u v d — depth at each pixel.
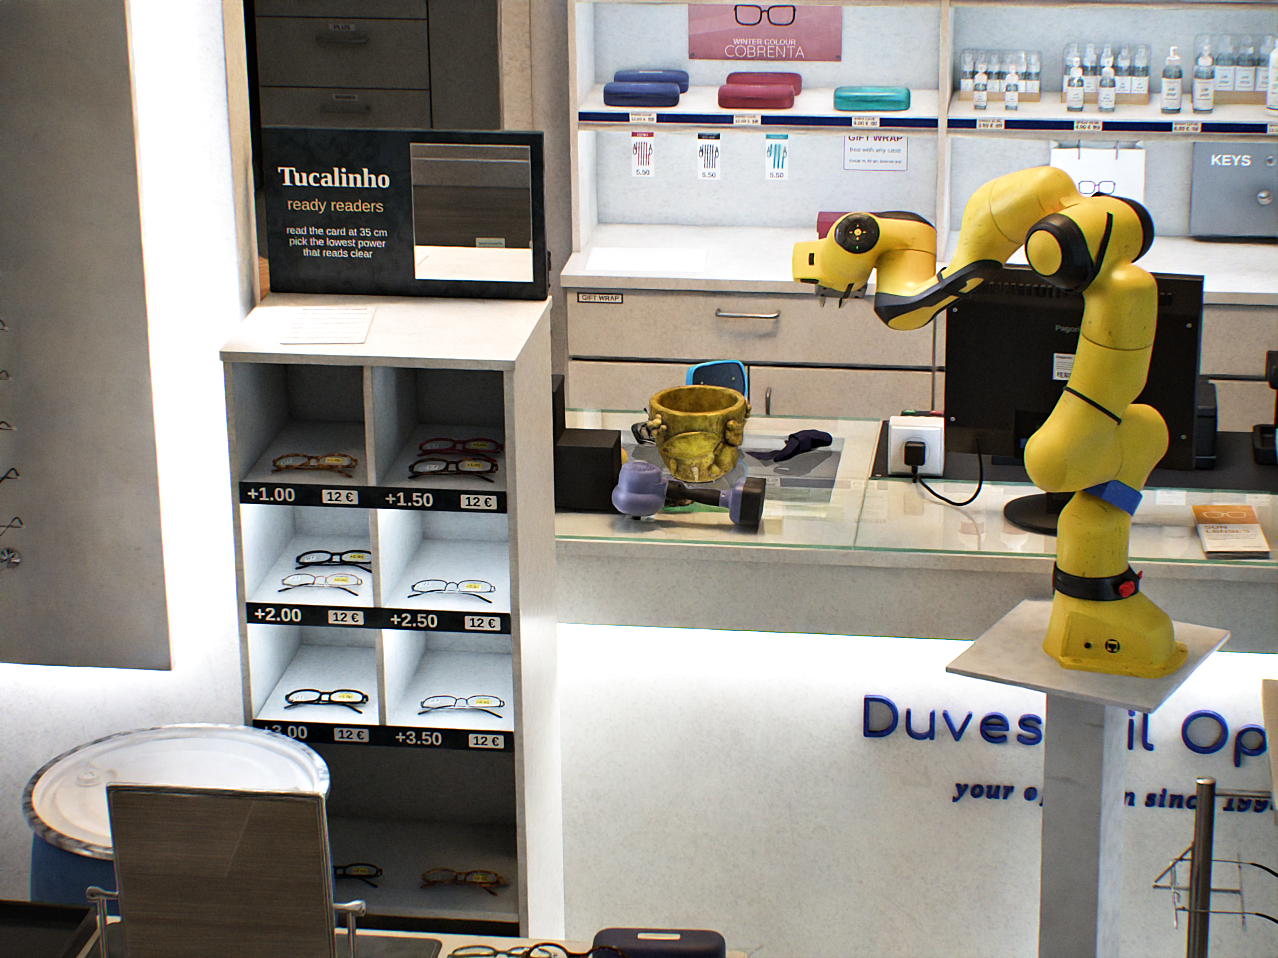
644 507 5.348
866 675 5.433
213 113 4.981
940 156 6.876
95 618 5.206
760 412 6.961
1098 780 5.064
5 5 4.876
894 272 5.102
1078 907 5.154
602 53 7.160
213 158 5.006
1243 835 5.434
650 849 5.603
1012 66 6.848
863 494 5.503
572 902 5.660
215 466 5.183
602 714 5.528
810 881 5.580
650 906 5.641
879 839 5.533
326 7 10.830
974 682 5.409
